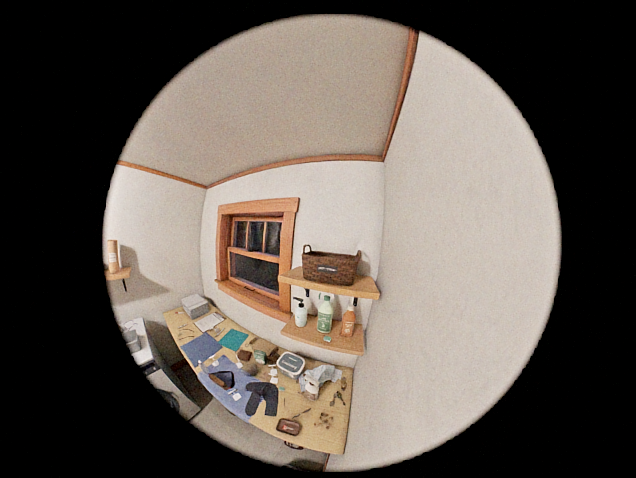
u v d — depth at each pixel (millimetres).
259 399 282
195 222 929
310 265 473
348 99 268
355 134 454
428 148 165
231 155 565
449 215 134
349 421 228
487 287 60
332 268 457
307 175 689
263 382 409
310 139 512
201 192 933
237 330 789
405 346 183
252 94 204
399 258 336
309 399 366
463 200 103
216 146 434
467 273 92
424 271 194
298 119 374
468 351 52
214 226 922
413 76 99
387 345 271
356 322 635
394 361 198
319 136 489
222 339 616
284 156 663
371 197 612
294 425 181
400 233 347
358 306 633
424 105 125
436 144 137
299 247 703
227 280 949
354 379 502
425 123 148
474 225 87
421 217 223
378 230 607
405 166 298
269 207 724
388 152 479
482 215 74
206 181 862
